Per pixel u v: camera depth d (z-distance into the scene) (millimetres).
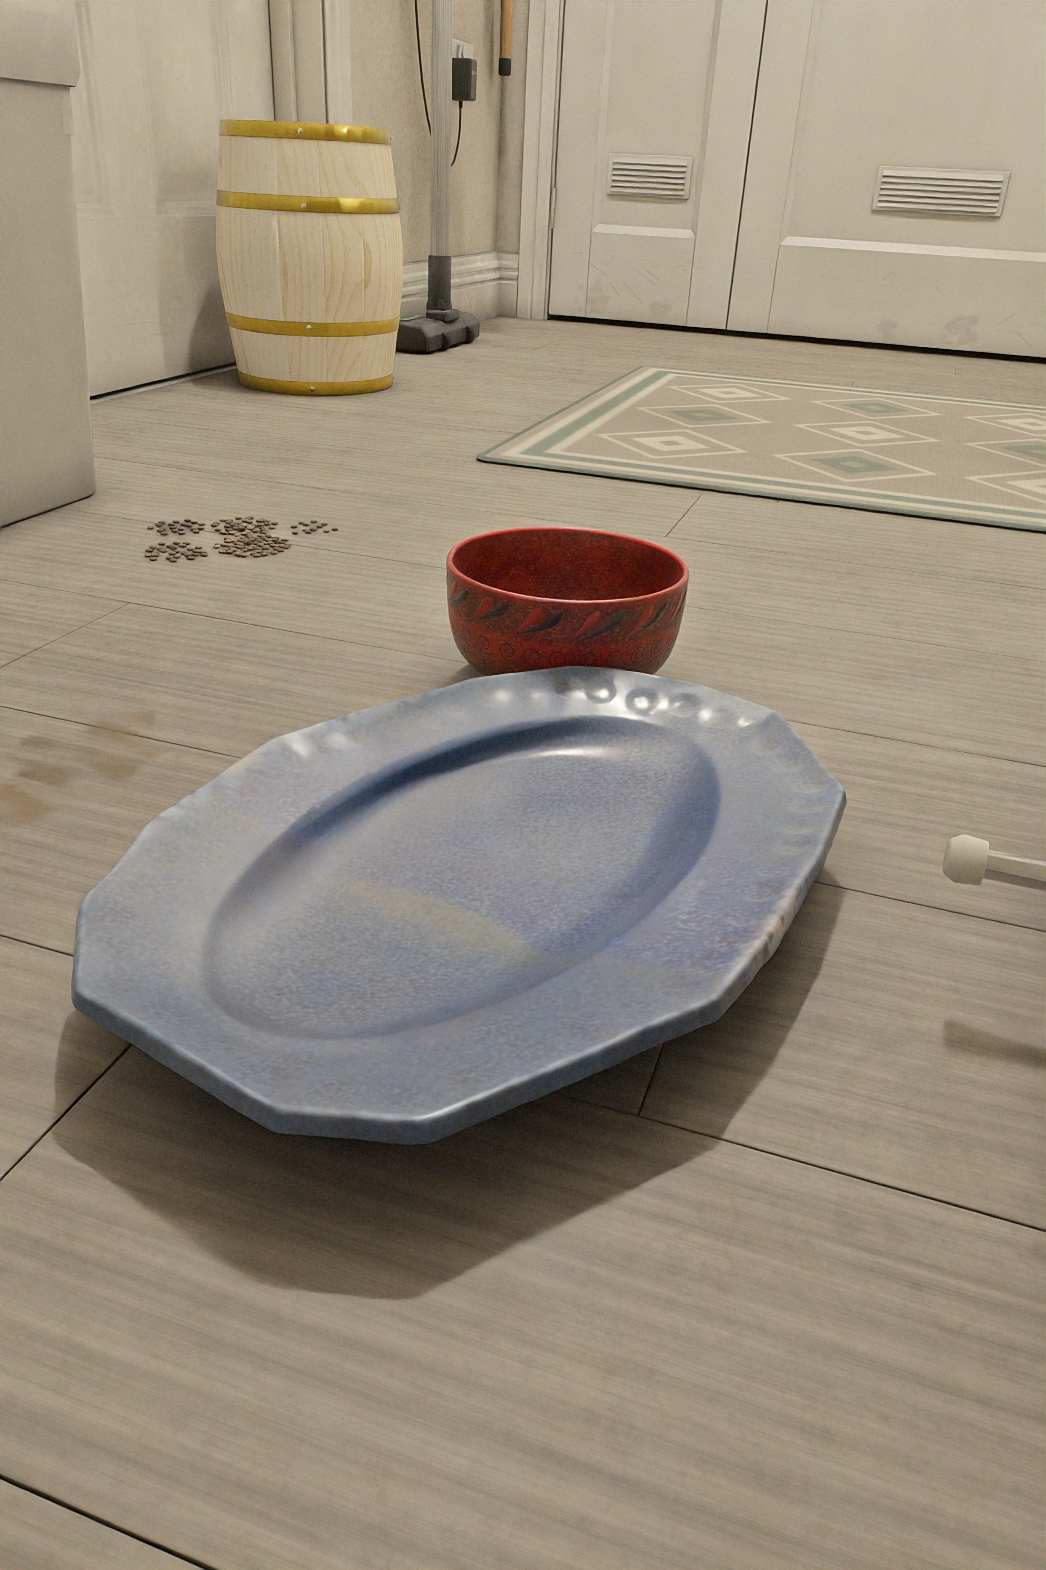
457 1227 352
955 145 2099
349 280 1495
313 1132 334
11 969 452
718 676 751
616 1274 340
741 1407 305
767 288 2304
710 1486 286
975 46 2022
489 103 2258
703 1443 296
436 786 567
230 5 1559
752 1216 361
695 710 613
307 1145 379
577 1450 293
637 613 637
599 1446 294
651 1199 365
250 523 1009
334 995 415
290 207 1440
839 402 1683
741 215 2259
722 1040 434
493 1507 279
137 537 961
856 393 1763
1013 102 2041
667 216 2314
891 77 2084
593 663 645
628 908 470
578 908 480
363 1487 282
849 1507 283
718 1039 435
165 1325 318
